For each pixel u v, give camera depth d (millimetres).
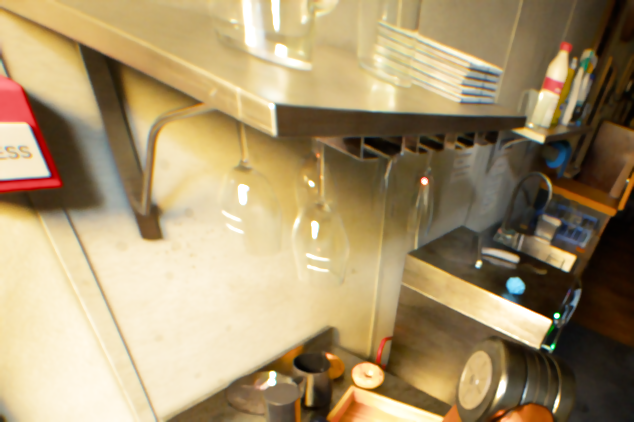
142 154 506
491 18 1140
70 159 450
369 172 922
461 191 1496
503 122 736
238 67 343
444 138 577
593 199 2848
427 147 564
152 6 428
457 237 1435
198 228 608
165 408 709
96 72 433
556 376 339
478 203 1746
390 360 1486
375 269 1148
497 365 320
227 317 732
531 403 323
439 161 1221
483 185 1700
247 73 337
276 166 684
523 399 322
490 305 1179
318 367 903
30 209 443
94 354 567
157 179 532
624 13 2795
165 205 554
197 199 588
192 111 411
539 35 1529
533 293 1247
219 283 684
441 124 527
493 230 2140
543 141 1455
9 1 336
